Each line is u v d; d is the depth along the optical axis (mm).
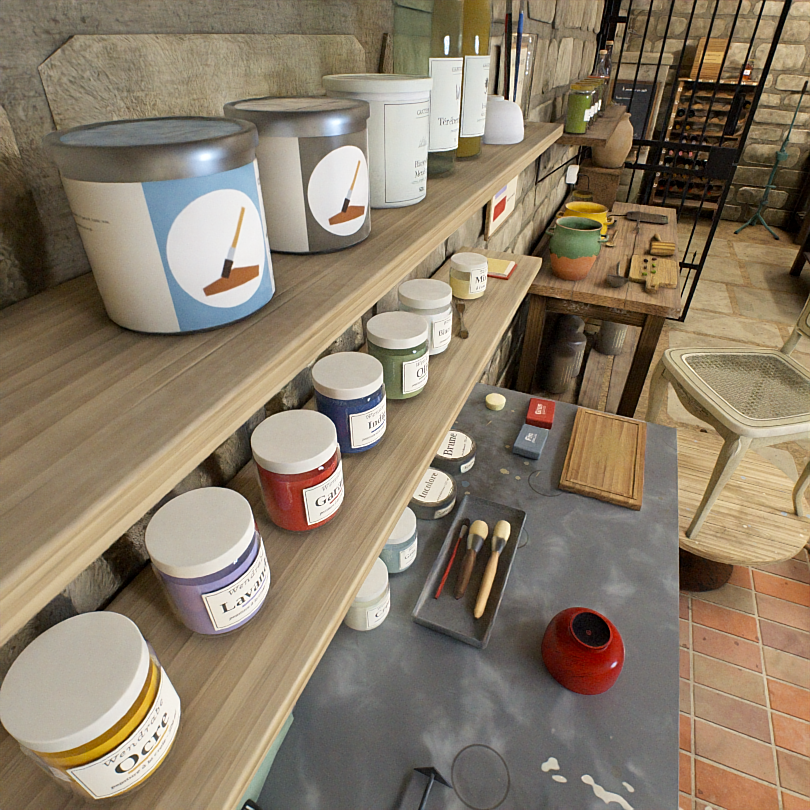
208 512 417
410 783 665
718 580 1917
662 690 764
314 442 490
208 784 347
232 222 274
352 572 490
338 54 609
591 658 740
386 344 661
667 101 5462
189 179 248
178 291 274
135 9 378
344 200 384
